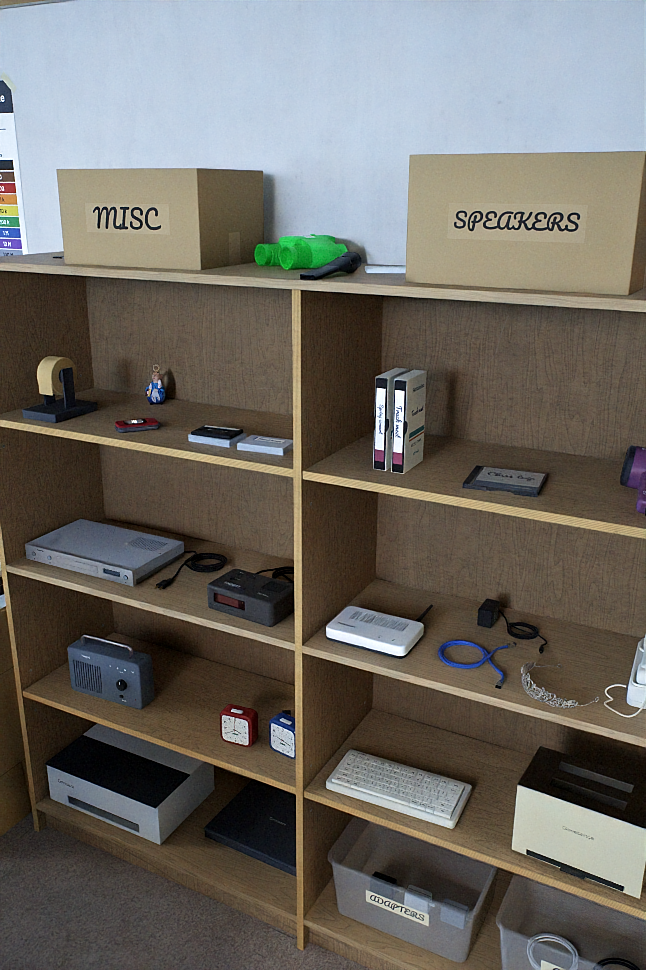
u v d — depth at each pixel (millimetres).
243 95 2005
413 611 2029
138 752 2528
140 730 2219
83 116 2230
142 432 2013
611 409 1803
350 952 2122
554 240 1438
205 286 2186
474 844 1839
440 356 1946
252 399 2218
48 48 2221
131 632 2678
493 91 1748
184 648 2590
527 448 1903
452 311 1903
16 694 2580
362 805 1953
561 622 1981
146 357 2340
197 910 2272
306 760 1991
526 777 1781
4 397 2176
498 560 2024
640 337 1736
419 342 1960
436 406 1985
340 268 1682
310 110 1940
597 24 1628
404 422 1696
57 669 2496
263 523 2316
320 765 2068
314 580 1880
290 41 1916
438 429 1999
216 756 2119
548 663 1810
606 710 1648
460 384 1943
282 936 2195
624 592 1903
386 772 2020
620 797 1723
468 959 2013
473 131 1788
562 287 1454
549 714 1641
